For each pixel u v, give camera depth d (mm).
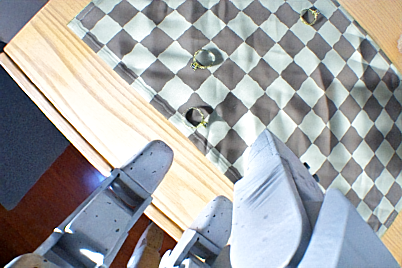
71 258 71
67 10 168
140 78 170
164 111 171
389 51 188
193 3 174
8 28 578
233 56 175
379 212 182
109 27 169
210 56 174
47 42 166
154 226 690
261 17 178
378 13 189
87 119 167
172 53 172
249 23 177
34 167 847
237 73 175
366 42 186
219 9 176
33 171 850
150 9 172
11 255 850
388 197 183
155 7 172
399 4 192
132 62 170
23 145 850
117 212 82
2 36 580
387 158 184
